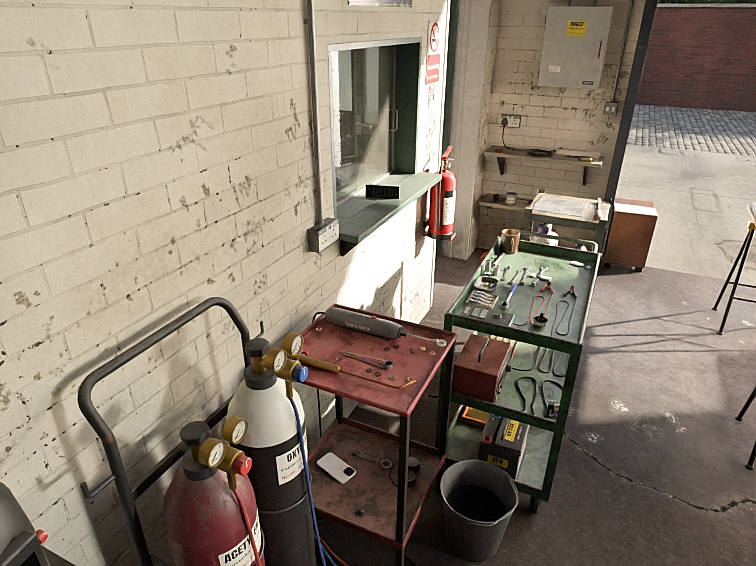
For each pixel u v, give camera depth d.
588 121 3.713
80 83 1.005
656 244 4.569
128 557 1.378
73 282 1.074
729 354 3.083
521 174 4.069
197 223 1.367
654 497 2.161
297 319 1.941
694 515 2.084
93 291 1.122
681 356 3.061
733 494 2.177
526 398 2.001
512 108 3.897
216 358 1.550
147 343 1.200
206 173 1.361
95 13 1.004
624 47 3.440
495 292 2.057
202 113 1.307
